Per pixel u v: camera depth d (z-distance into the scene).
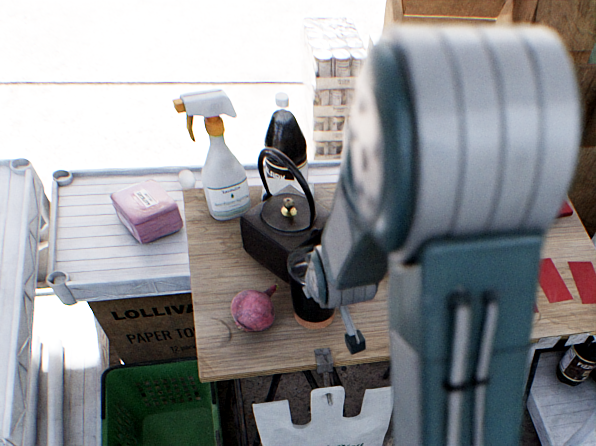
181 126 2.196
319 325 0.903
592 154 1.211
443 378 0.274
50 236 1.253
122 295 1.268
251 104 2.322
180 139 2.160
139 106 2.217
